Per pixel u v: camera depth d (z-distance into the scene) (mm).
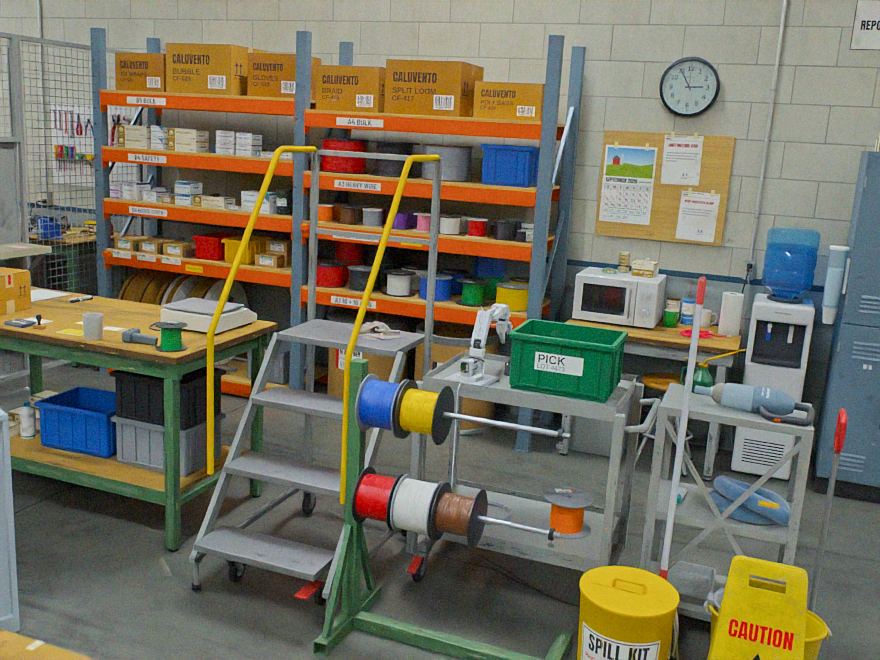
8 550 2982
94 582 3397
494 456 4968
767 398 3077
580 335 3469
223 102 5370
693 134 5033
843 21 4656
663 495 3374
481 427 5338
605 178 5243
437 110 4927
